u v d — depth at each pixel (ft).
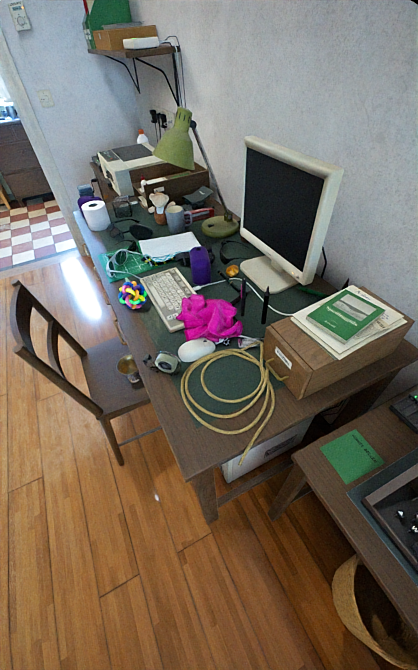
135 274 3.489
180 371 2.476
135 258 3.729
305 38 2.442
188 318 2.758
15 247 9.264
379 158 2.255
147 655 3.040
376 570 1.692
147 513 3.925
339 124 2.448
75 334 6.377
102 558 3.621
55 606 3.349
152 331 2.823
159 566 3.530
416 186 2.094
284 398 2.237
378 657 2.918
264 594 3.299
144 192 4.621
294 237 2.620
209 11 3.380
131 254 3.802
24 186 10.929
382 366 2.376
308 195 2.281
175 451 2.013
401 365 2.377
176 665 2.979
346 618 2.835
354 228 2.689
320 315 2.131
